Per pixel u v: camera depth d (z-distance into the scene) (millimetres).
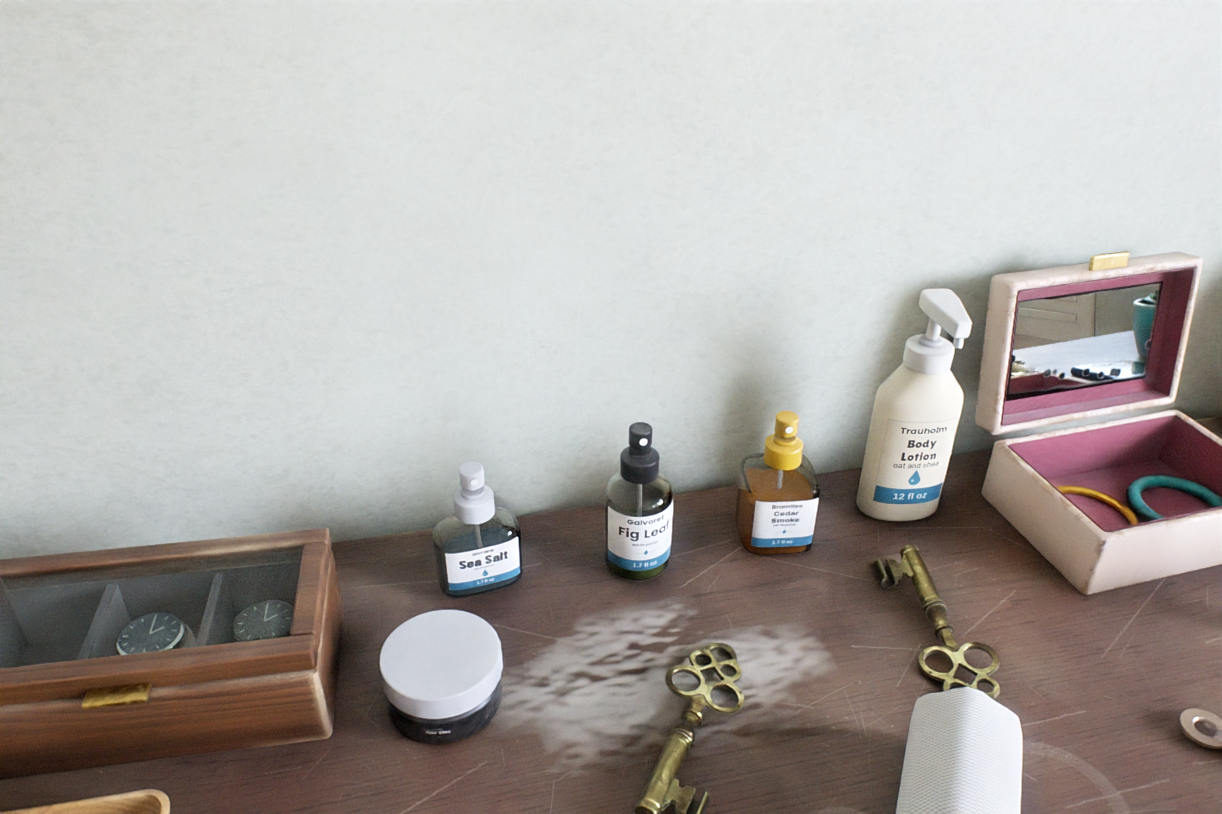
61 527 659
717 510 727
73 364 601
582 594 649
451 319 646
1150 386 768
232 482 672
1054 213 715
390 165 582
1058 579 665
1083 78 661
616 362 694
